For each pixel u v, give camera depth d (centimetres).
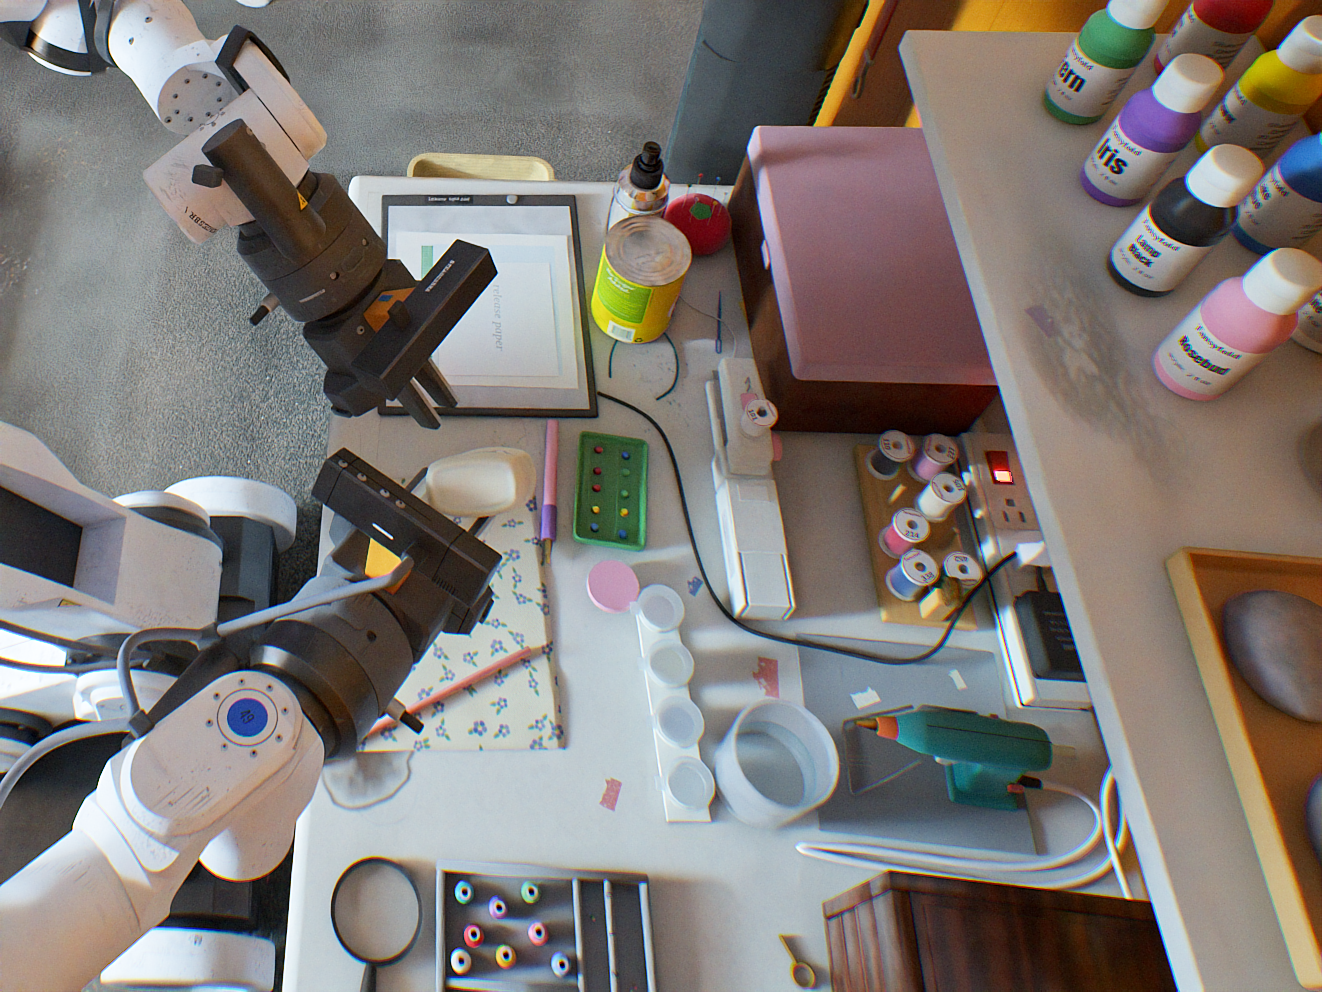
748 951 82.0
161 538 114.3
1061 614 88.5
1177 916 48.0
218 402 192.9
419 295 80.7
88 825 63.9
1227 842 49.4
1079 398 61.8
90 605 104.4
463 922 83.7
